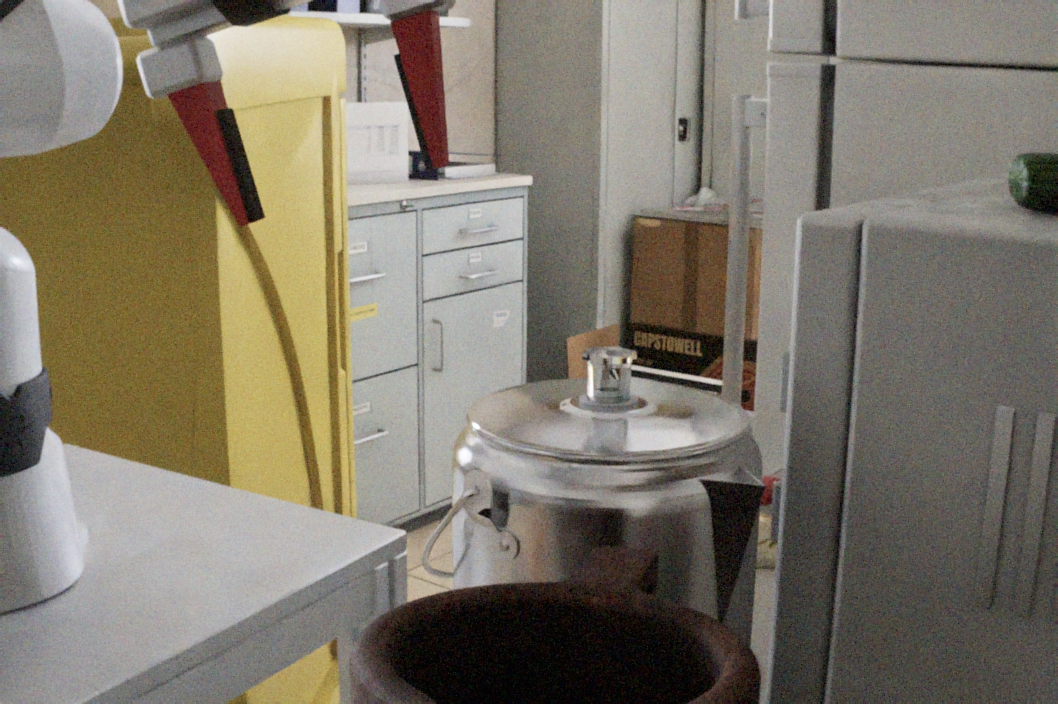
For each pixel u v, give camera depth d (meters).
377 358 3.087
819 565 0.567
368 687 0.292
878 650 0.553
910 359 0.522
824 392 0.551
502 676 0.366
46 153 1.732
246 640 0.763
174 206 1.723
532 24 3.947
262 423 1.919
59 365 1.808
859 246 0.532
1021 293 0.487
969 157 0.967
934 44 0.968
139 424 1.811
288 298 1.968
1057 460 0.488
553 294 4.080
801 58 4.026
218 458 1.782
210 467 1.787
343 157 2.189
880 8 0.991
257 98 1.736
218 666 0.740
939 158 0.983
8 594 0.745
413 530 3.326
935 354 0.514
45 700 0.639
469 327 3.364
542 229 4.063
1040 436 0.489
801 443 0.562
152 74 0.295
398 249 3.093
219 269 1.716
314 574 0.822
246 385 1.841
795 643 0.581
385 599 0.889
